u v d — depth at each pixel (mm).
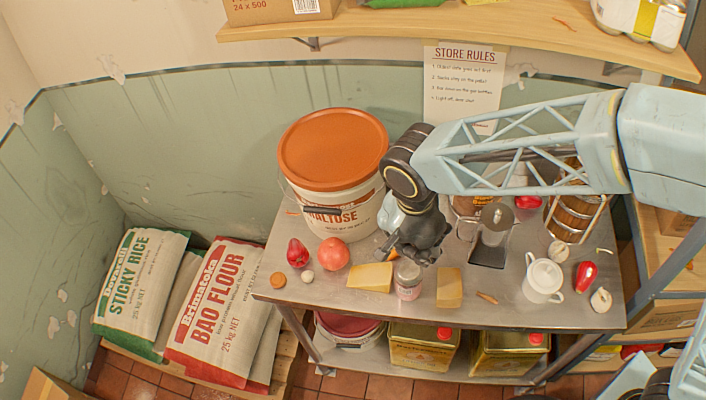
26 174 1288
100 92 1276
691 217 804
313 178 906
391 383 1652
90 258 1732
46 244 1427
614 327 829
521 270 976
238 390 1569
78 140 1554
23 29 1045
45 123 1368
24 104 1224
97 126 1444
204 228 1922
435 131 489
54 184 1466
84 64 1169
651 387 461
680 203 234
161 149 1482
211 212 1782
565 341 1491
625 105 254
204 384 1592
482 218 911
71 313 1575
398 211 636
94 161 1665
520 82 954
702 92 739
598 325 843
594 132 275
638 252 919
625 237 1333
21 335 1229
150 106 1295
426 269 1016
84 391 1599
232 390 1570
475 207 1033
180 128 1361
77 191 1623
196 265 1907
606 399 565
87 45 1095
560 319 875
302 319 1763
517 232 1048
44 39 1083
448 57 949
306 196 949
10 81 1120
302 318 1765
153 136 1427
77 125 1465
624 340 1086
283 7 697
